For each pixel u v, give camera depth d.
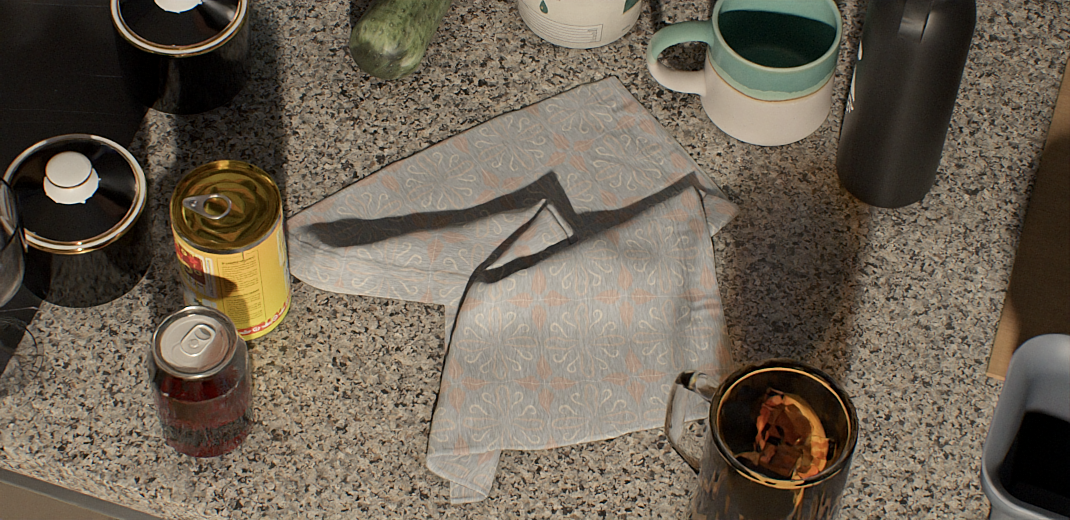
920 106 1.581
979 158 1.709
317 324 1.608
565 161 1.694
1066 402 1.475
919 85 1.563
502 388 1.567
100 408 1.564
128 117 1.707
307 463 1.544
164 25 1.657
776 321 1.620
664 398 1.579
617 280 1.612
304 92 1.727
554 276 1.602
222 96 1.706
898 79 1.563
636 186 1.682
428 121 1.714
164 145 1.694
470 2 1.783
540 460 1.550
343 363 1.590
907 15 1.466
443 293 1.617
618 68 1.749
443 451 1.535
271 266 1.549
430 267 1.623
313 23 1.766
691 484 1.543
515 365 1.578
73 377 1.577
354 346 1.598
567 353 1.597
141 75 1.680
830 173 1.697
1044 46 1.774
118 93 1.720
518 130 1.709
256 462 1.543
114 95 1.719
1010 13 1.793
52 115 1.706
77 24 1.757
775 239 1.661
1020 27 1.785
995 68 1.760
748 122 1.693
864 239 1.664
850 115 1.633
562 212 1.667
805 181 1.692
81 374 1.579
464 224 1.644
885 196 1.663
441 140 1.705
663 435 1.564
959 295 1.638
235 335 1.480
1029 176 1.701
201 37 1.657
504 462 1.549
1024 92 1.747
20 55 1.738
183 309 1.492
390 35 1.696
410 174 1.683
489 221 1.643
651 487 1.541
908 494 1.543
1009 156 1.711
